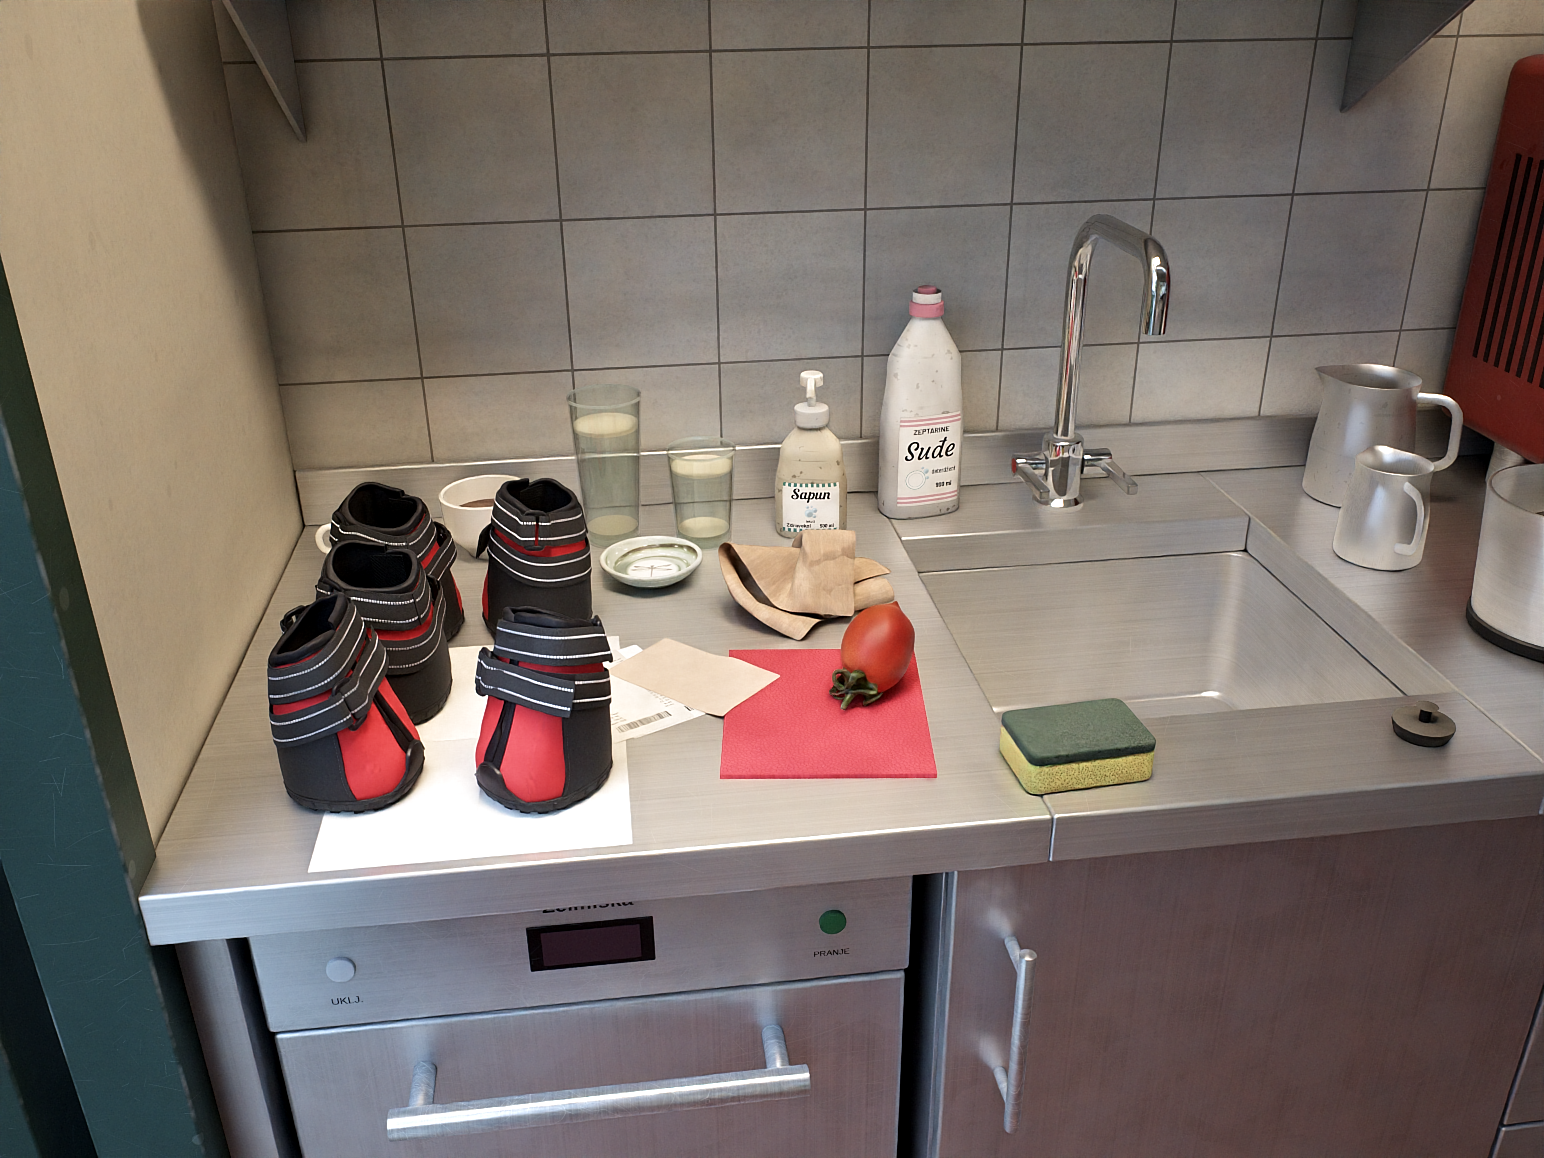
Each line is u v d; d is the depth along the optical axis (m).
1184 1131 1.078
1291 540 1.311
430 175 1.249
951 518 1.371
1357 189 1.372
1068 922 0.964
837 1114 1.057
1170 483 1.452
